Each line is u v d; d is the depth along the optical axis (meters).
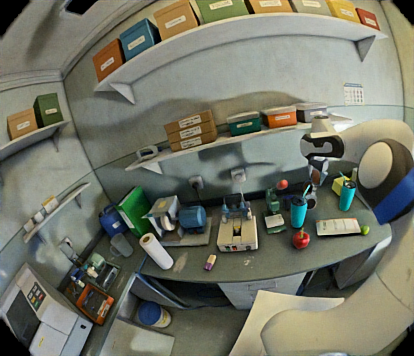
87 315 0.364
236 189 1.040
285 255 0.584
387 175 0.086
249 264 0.612
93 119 0.914
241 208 0.701
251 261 0.623
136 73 0.653
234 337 0.753
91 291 0.549
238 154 0.917
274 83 0.677
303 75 0.615
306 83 0.634
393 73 0.330
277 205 0.680
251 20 0.375
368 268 0.536
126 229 1.120
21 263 0.286
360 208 0.582
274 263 0.570
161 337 0.653
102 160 1.093
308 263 0.496
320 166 0.552
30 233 0.386
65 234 0.745
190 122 0.674
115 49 0.475
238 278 0.562
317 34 0.438
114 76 0.551
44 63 0.420
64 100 0.806
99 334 0.307
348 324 0.061
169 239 0.872
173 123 0.684
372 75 0.441
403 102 0.393
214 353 0.638
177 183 1.086
